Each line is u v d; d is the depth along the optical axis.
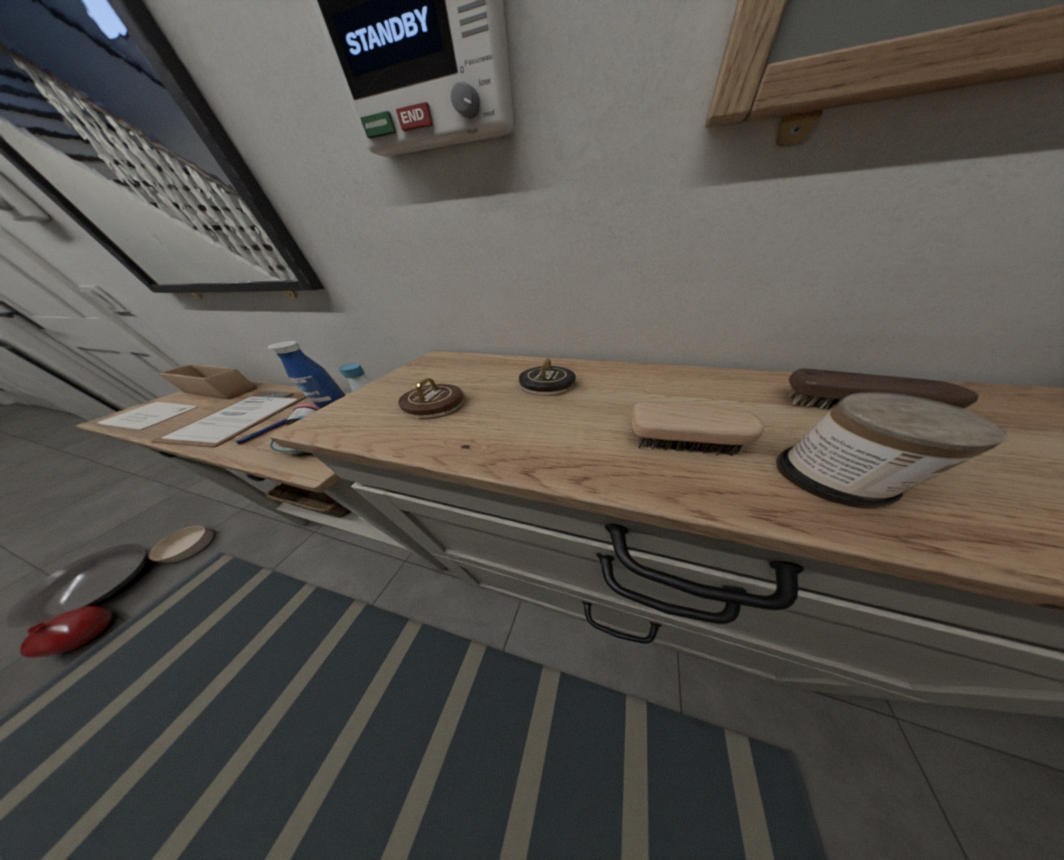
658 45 0.224
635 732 0.628
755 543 0.184
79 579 0.998
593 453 0.251
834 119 0.226
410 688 0.711
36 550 1.132
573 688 0.695
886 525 0.177
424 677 0.728
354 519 0.979
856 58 0.192
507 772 0.590
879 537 0.170
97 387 1.404
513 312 0.439
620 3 0.214
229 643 0.816
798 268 0.302
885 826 0.516
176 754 0.637
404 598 0.900
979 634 0.222
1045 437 0.237
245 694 0.718
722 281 0.330
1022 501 0.186
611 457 0.245
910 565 0.156
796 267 0.302
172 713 0.695
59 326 1.145
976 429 0.148
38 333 1.229
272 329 0.647
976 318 0.292
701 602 0.371
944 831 0.509
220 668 0.767
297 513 1.016
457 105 0.252
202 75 0.323
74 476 1.528
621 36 0.225
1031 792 0.538
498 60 0.235
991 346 0.306
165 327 0.778
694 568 0.278
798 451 0.207
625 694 0.680
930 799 0.538
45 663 0.803
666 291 0.355
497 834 0.528
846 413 0.171
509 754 0.610
